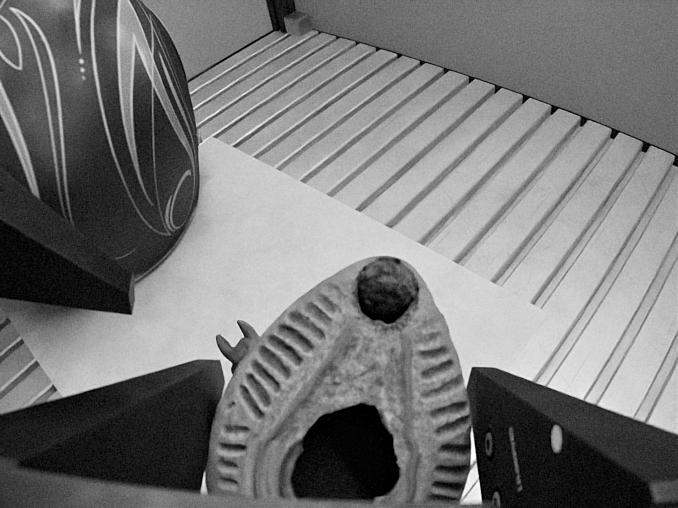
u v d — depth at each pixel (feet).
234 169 1.859
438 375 0.438
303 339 0.443
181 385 0.373
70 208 1.177
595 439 0.228
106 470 0.249
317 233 1.594
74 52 1.104
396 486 0.415
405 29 2.115
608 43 1.532
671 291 1.271
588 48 1.597
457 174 1.676
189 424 0.390
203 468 0.426
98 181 1.192
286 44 2.444
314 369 0.430
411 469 0.411
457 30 1.936
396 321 0.444
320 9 2.381
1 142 1.045
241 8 2.376
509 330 1.282
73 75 1.099
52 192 1.132
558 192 1.562
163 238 1.525
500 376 0.419
